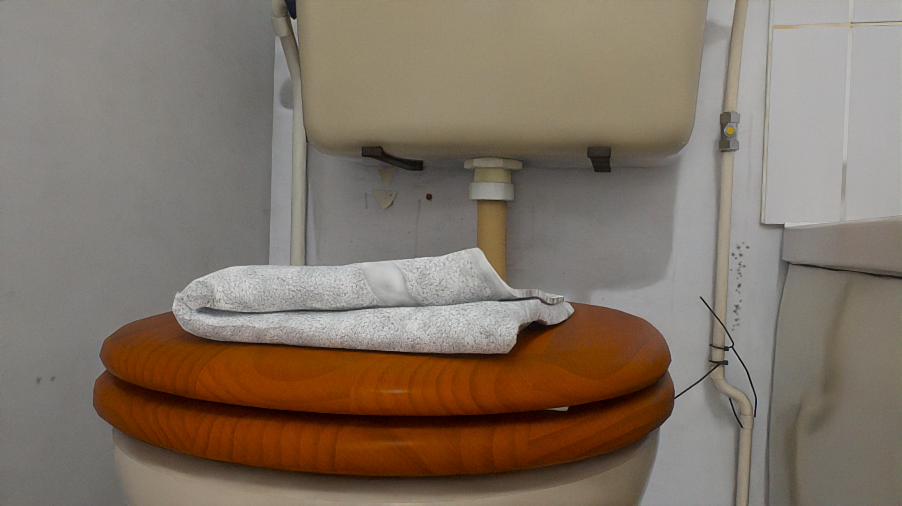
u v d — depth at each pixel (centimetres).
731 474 93.2
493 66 80.0
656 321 95.1
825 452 65.1
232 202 97.6
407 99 82.8
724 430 93.3
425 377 31.1
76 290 70.1
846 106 88.6
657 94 76.4
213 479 32.3
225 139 95.3
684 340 94.3
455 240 101.5
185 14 85.7
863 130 88.1
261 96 104.3
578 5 77.4
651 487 95.6
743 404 88.7
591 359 35.9
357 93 84.3
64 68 67.5
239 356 33.2
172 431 32.2
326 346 34.5
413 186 102.9
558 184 98.0
